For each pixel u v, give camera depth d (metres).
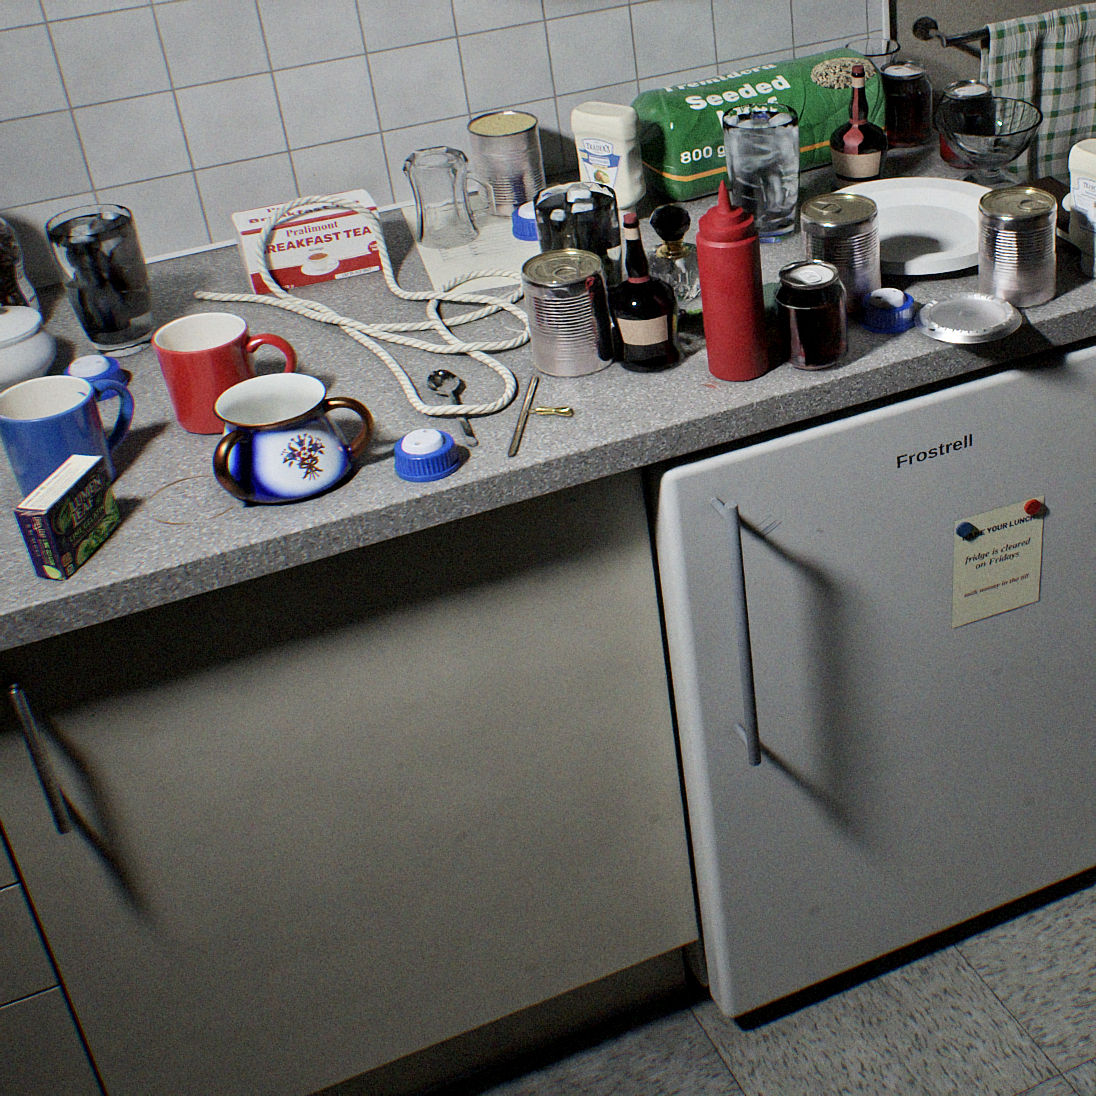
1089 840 2.232
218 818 1.680
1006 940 2.220
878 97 2.153
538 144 2.061
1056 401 1.872
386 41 2.024
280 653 1.631
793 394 1.712
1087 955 2.195
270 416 1.628
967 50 2.395
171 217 2.003
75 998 1.698
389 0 2.005
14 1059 1.697
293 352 1.682
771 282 1.845
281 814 1.711
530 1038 2.095
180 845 1.674
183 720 1.616
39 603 1.459
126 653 1.560
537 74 2.124
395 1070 2.020
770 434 1.738
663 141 2.048
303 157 2.041
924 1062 2.067
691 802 1.933
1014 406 1.848
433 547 1.654
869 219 1.797
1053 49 2.360
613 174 2.003
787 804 1.959
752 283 1.678
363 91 2.038
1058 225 1.942
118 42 1.895
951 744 2.036
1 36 1.841
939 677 1.978
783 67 2.137
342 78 2.020
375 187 2.096
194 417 1.667
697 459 1.706
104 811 1.621
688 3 2.171
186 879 1.695
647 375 1.744
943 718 2.011
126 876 1.663
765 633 1.832
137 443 1.671
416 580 1.662
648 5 2.149
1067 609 2.023
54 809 1.546
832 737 1.944
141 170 1.965
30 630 1.465
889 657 1.929
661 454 1.673
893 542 1.856
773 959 2.063
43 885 1.627
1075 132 2.436
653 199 2.110
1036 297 1.830
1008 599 1.972
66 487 1.479
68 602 1.470
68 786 1.593
